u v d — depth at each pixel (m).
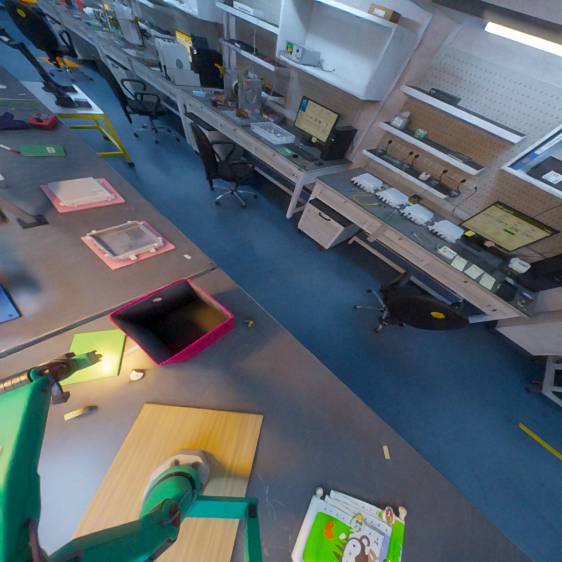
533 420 1.827
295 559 0.562
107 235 1.014
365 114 1.969
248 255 2.186
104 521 0.531
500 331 2.238
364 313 2.089
